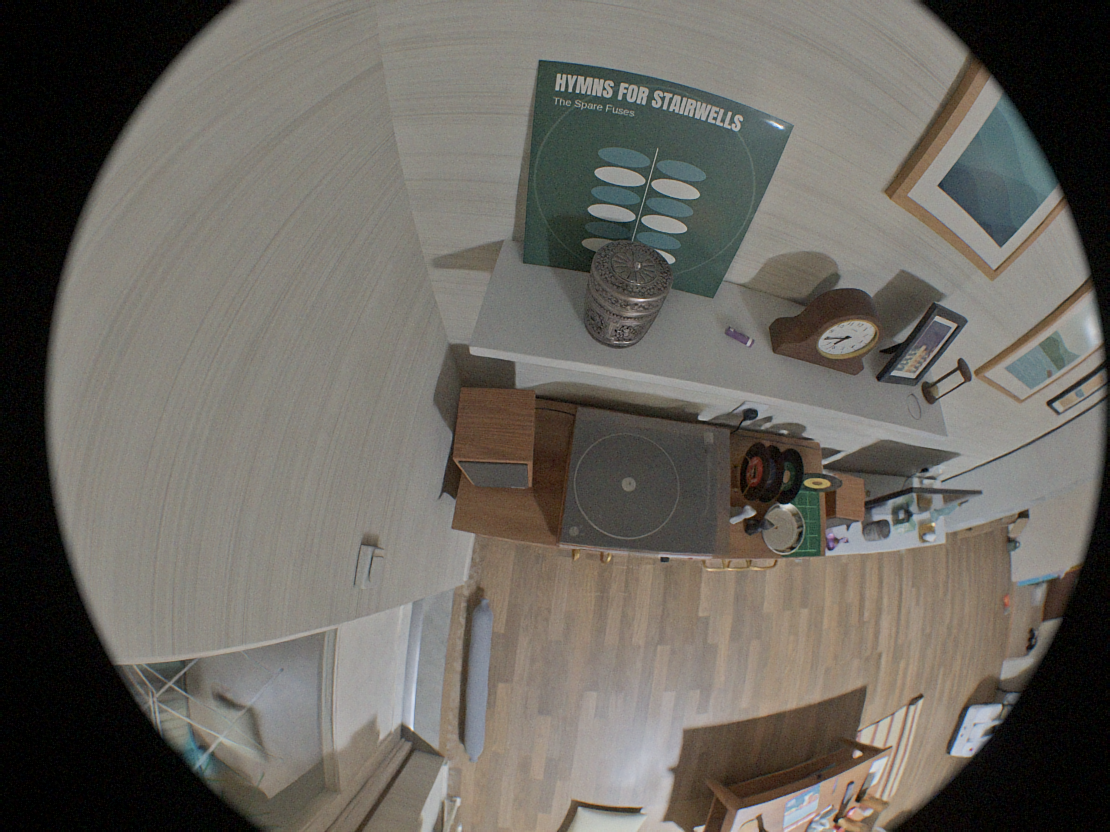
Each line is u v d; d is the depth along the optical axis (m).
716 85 0.298
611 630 1.505
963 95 0.142
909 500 1.046
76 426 0.067
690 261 0.521
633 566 1.638
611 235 0.501
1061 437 0.665
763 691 1.402
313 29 0.151
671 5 0.216
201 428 0.196
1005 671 1.188
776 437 1.159
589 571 1.609
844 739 1.204
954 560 1.772
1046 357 0.425
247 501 0.258
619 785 1.150
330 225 0.328
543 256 0.543
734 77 0.282
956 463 1.287
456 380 1.033
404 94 0.330
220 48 0.076
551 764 1.185
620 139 0.378
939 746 1.021
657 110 0.339
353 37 0.207
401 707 1.198
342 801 0.508
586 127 0.368
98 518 0.080
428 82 0.318
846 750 1.092
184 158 0.109
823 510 1.071
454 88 0.331
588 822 0.975
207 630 0.171
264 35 0.106
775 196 0.424
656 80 0.306
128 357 0.112
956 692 1.257
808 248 0.491
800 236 0.475
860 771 0.818
